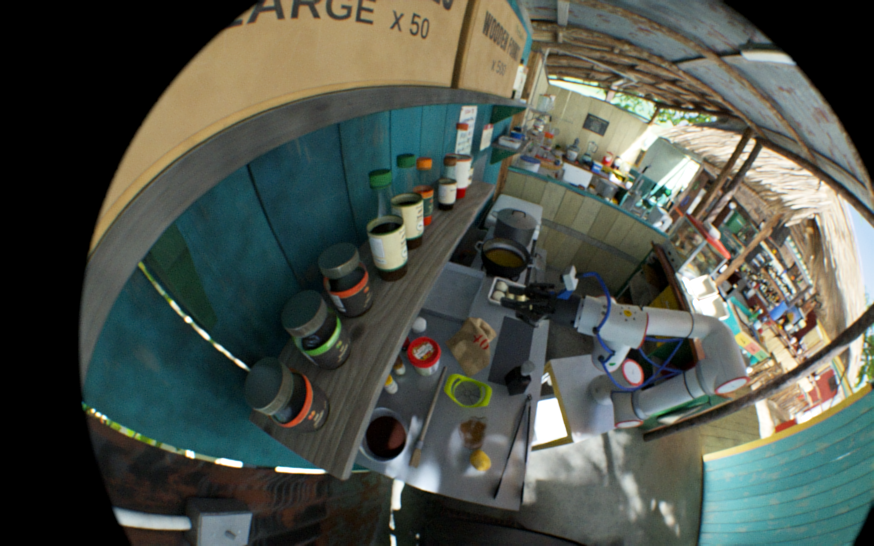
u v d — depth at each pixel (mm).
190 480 87
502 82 273
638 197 1851
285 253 239
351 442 252
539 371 911
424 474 642
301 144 166
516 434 743
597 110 2407
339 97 63
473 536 600
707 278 1376
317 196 252
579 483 1489
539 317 458
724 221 2673
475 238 1567
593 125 2673
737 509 974
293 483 349
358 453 625
